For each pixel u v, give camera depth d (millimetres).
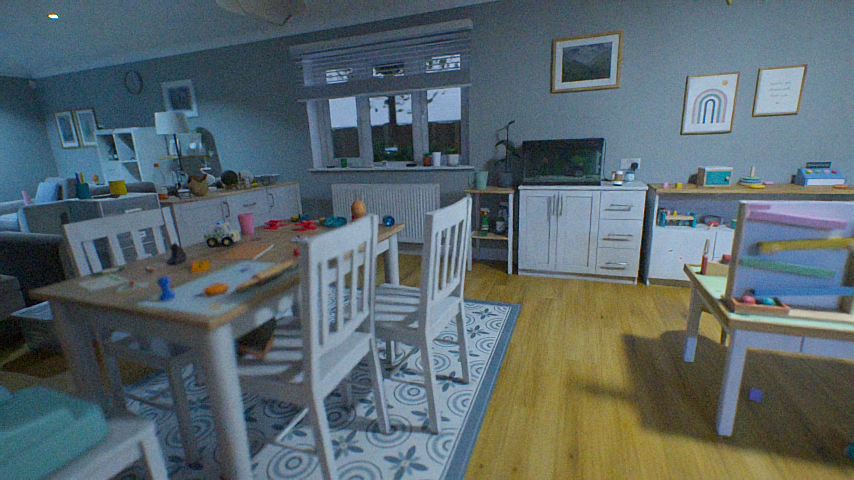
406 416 1702
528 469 1406
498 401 1776
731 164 2994
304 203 4534
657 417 1636
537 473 1388
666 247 2917
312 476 1413
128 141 4990
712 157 3027
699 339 2232
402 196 3915
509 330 2425
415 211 3905
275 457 1506
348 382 1621
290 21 3913
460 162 3926
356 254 1299
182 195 3108
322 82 3983
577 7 3107
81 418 947
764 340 1406
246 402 1841
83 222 1513
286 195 4147
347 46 3814
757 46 2775
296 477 1411
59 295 1206
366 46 3813
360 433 1613
